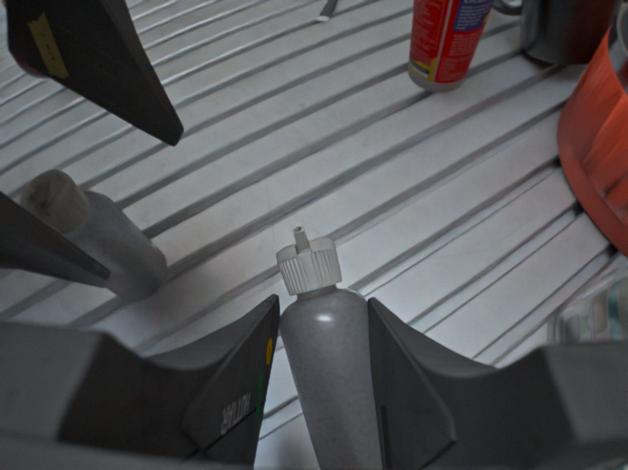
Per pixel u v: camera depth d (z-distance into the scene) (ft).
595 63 0.694
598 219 0.726
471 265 0.719
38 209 0.463
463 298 0.729
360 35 1.088
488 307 0.677
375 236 0.760
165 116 0.439
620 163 0.625
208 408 0.213
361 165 0.854
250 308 0.701
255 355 0.342
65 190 0.470
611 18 0.800
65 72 0.401
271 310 0.414
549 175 0.814
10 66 1.186
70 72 0.401
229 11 1.204
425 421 0.224
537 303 0.674
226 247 0.810
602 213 0.709
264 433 0.630
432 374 0.223
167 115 0.437
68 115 1.001
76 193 0.494
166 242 0.778
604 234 0.726
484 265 0.718
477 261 0.722
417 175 0.827
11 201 0.250
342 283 0.716
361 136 0.889
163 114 0.437
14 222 0.252
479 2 0.706
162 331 0.690
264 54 1.065
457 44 0.806
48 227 0.283
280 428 0.599
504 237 0.744
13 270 0.795
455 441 0.179
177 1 1.281
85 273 0.331
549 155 0.840
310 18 1.147
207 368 0.218
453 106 0.926
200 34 1.142
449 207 0.784
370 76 0.993
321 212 0.793
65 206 0.473
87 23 0.341
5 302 0.728
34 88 1.087
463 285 0.704
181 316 0.700
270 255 0.752
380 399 0.378
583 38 0.845
